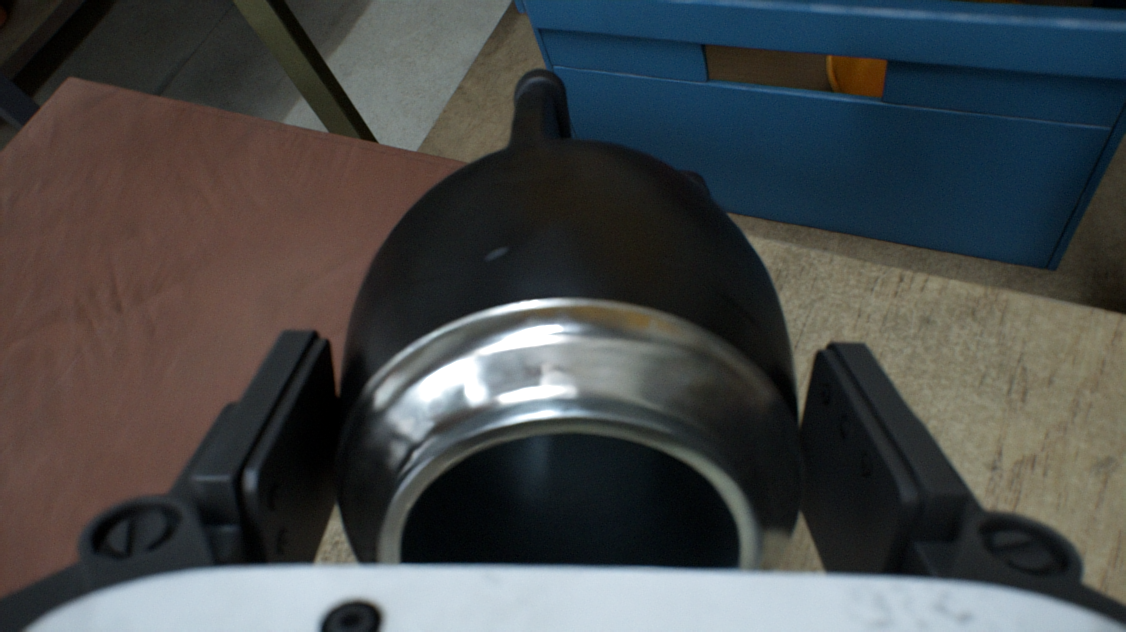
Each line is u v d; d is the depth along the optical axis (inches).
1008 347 11.64
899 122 19.32
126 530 3.64
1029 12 15.53
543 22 20.91
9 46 78.69
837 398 4.81
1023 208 20.12
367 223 16.30
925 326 12.12
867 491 4.35
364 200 16.66
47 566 14.16
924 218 21.92
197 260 17.08
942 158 19.77
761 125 21.36
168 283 16.96
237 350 15.51
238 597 2.58
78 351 16.65
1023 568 3.59
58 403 16.06
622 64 21.52
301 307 15.63
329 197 16.98
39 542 14.46
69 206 19.19
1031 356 11.49
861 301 12.60
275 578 2.65
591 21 20.16
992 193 20.11
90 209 18.92
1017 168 19.09
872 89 24.99
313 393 4.83
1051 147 18.17
